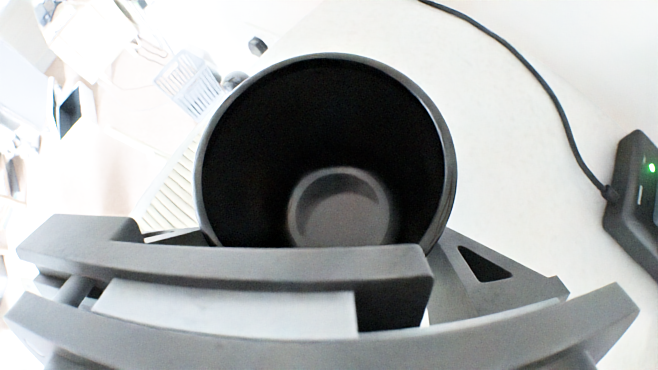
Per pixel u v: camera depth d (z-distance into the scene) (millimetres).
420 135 96
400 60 205
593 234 144
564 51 190
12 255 1049
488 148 175
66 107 1231
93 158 1133
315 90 110
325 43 219
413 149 109
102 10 942
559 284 59
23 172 1236
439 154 81
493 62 196
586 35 158
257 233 124
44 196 1127
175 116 1121
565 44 183
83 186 1091
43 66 1549
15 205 1047
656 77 120
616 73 157
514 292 60
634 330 111
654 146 119
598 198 151
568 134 163
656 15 88
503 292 61
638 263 122
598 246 141
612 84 168
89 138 1183
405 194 145
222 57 876
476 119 183
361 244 157
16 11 1056
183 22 802
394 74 87
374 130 130
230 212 101
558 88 182
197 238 83
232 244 85
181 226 182
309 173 172
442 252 81
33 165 1229
